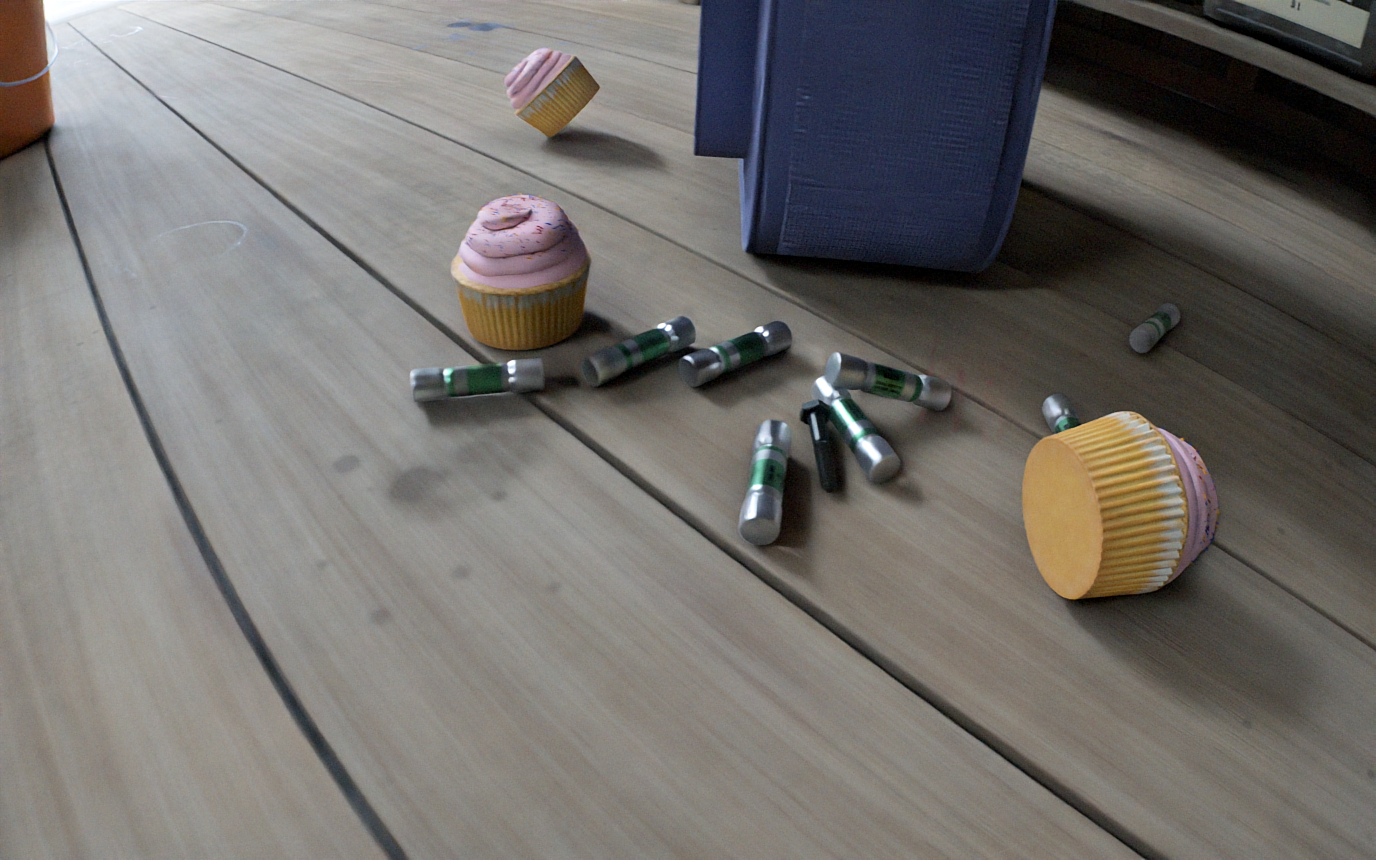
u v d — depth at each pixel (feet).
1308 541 0.917
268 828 0.600
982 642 0.799
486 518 0.916
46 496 0.889
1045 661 0.778
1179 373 1.229
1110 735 0.703
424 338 1.201
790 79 1.100
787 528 0.922
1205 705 0.723
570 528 0.911
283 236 1.484
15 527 0.840
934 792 0.667
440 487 0.952
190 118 2.210
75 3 6.668
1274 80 2.974
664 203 1.613
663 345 1.144
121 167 1.886
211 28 3.661
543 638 0.791
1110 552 0.732
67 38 4.297
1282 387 1.228
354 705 0.711
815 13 1.024
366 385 1.104
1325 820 0.598
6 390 1.067
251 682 0.717
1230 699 0.726
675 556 0.885
